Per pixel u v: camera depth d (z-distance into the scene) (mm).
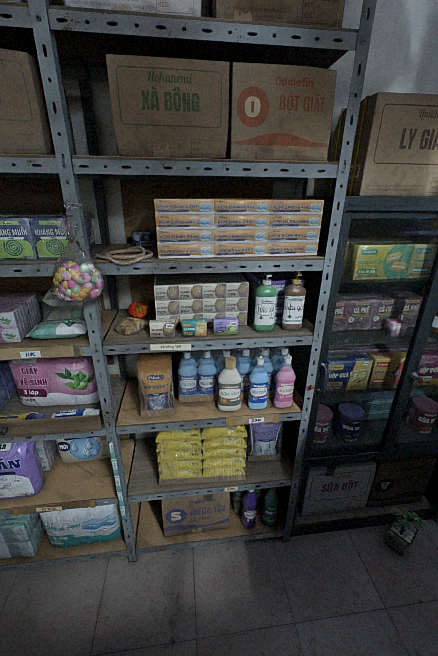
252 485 1490
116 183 1225
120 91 828
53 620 1383
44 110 854
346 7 1092
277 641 1325
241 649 1301
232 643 1318
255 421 1323
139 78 822
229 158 946
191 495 1465
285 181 1292
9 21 732
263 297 1145
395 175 1034
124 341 1112
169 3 777
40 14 732
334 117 1227
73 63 1036
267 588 1503
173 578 1538
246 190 1293
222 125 891
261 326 1192
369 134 980
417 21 1134
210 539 1622
